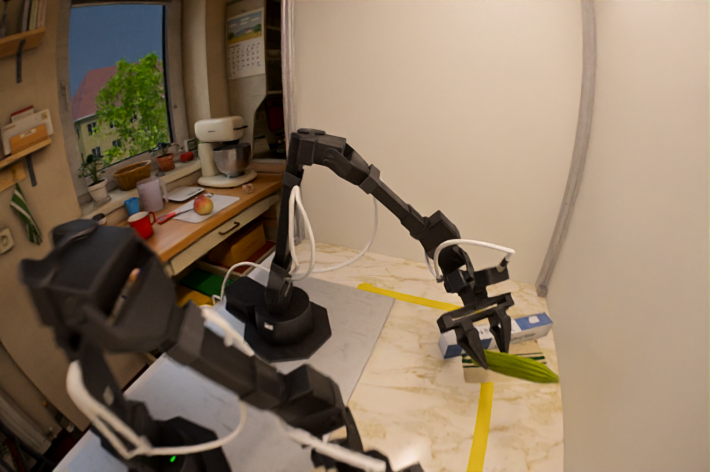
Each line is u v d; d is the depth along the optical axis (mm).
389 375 566
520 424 425
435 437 433
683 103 157
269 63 1411
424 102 694
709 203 135
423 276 867
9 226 523
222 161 1297
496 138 663
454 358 593
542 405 450
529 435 399
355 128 803
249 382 233
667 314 204
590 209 517
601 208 460
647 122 264
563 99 531
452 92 651
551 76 517
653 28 163
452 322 450
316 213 1001
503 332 437
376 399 515
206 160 1393
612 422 248
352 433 293
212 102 1445
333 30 672
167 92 1341
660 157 240
